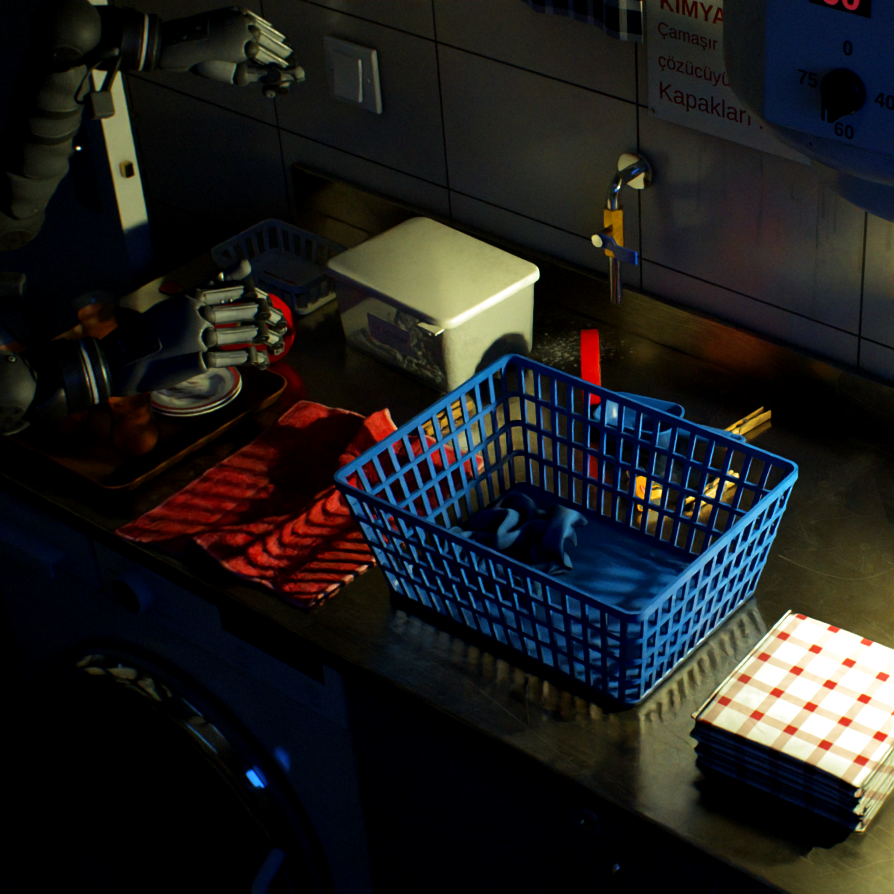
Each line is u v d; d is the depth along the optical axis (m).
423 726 1.835
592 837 1.750
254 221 2.655
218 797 2.527
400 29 2.297
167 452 2.073
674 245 2.194
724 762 1.671
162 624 2.091
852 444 2.093
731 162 2.084
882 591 1.884
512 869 1.862
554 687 1.768
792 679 1.693
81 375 1.606
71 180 2.484
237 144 2.595
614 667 1.787
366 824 2.044
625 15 1.778
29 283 2.683
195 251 2.775
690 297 2.218
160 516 1.980
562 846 1.788
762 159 2.055
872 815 1.632
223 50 1.931
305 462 2.060
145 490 2.022
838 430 2.115
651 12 2.041
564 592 1.664
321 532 1.958
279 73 1.942
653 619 1.844
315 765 2.043
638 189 2.186
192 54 1.931
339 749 1.996
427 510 1.907
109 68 1.899
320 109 2.456
